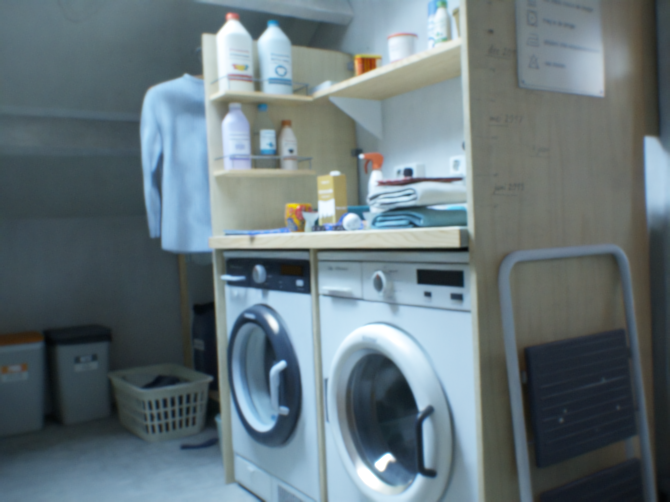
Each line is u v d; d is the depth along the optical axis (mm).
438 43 1989
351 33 2714
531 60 1372
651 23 1617
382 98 2531
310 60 2587
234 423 2366
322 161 2618
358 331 1611
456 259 1367
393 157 2527
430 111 2339
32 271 3466
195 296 3958
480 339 1297
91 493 2376
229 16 2319
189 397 3106
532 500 1286
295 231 1895
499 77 1326
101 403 3354
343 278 1720
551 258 1413
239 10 2698
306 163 2578
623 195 1554
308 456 1931
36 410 3183
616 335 1473
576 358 1390
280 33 2404
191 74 2926
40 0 2359
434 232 1350
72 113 2905
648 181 1672
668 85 1603
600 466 1506
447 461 1399
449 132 2264
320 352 1854
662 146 1624
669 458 1664
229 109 2400
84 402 3305
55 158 3114
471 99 1284
